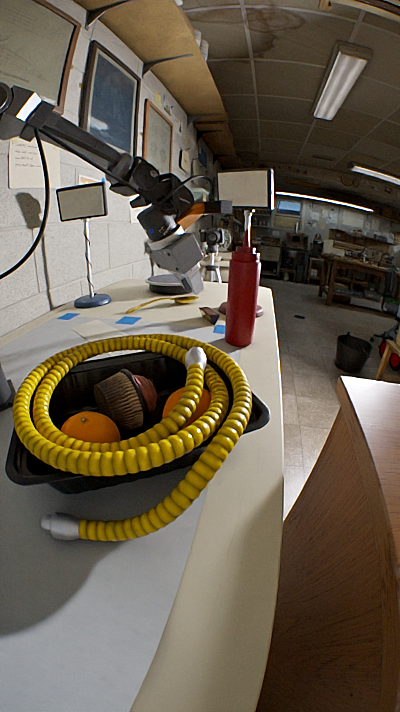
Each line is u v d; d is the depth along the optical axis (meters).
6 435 0.241
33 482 0.139
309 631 0.155
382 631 0.070
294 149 2.601
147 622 0.103
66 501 0.183
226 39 0.634
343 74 0.694
